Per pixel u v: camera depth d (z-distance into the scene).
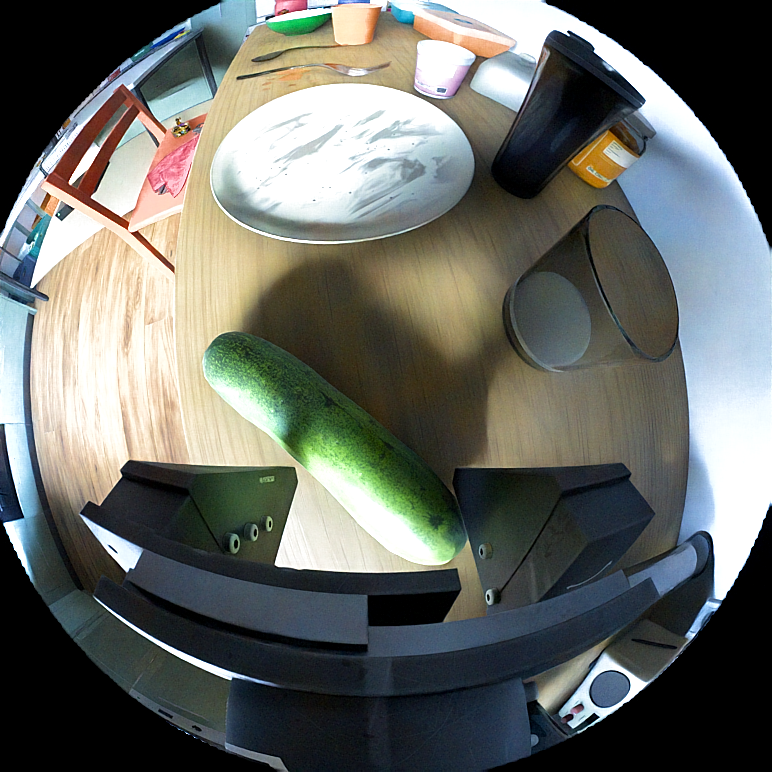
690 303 0.181
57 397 0.901
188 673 0.468
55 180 0.136
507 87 0.184
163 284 1.040
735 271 0.097
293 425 0.124
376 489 0.119
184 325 0.160
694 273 0.163
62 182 0.162
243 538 0.074
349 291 0.172
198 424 0.155
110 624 0.522
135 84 0.220
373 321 0.172
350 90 0.174
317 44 0.206
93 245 1.001
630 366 0.191
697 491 0.174
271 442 0.159
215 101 0.180
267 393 0.123
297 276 0.170
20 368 0.715
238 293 0.165
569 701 0.134
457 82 0.176
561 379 0.181
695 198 0.116
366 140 0.179
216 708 0.315
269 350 0.133
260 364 0.126
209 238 0.166
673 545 0.185
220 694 0.411
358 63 0.202
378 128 0.182
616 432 0.183
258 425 0.133
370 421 0.136
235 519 0.071
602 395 0.184
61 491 0.838
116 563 0.855
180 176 0.419
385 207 0.170
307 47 0.193
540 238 0.191
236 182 0.159
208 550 0.054
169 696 0.250
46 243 0.730
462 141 0.174
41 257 0.720
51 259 0.739
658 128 0.106
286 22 0.157
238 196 0.157
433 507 0.121
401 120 0.183
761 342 0.074
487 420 0.173
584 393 0.182
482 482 0.103
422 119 0.181
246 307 0.165
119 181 0.827
